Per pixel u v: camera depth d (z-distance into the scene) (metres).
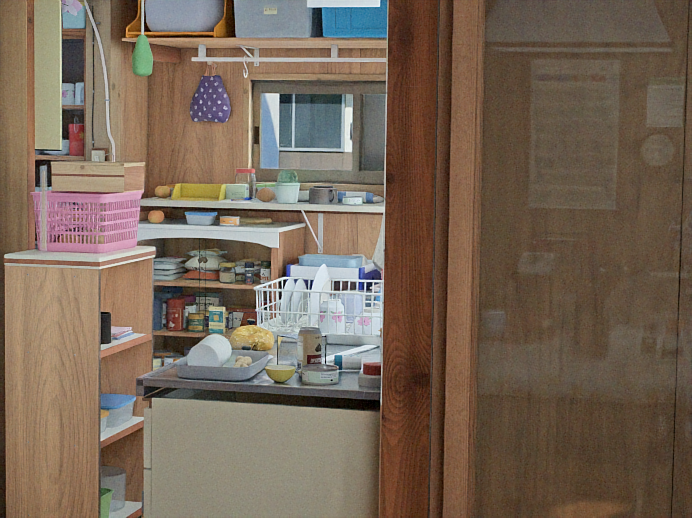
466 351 2.757
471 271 2.742
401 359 2.869
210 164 6.209
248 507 3.099
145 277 4.943
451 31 2.793
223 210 6.190
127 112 6.044
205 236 5.834
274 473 3.079
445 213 2.824
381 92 6.031
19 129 4.930
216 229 5.814
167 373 3.222
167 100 6.233
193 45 5.986
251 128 6.184
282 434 3.068
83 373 4.552
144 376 3.151
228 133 6.179
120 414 5.006
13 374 4.611
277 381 3.127
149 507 3.157
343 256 5.879
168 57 6.059
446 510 2.791
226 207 5.775
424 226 2.836
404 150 2.834
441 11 2.795
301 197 5.889
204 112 6.100
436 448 2.866
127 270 4.957
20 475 4.633
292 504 3.075
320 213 6.107
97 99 5.887
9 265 4.581
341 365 3.275
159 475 3.143
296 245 6.011
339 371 3.281
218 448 3.105
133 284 4.956
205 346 3.174
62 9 4.989
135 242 4.901
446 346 2.765
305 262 5.759
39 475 4.617
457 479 2.781
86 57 5.884
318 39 5.528
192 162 6.228
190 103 6.138
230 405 3.091
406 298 2.857
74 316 4.544
